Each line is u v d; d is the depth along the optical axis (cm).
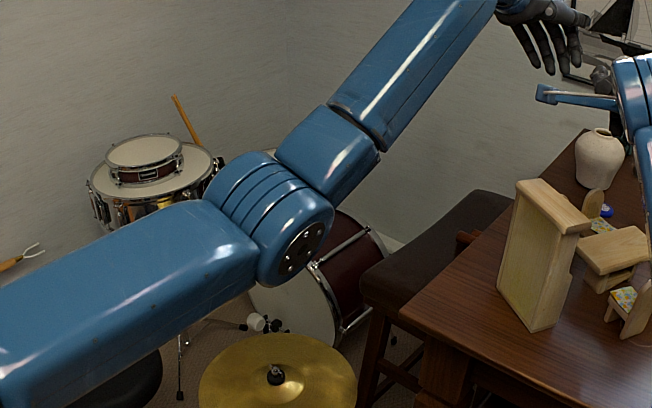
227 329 180.2
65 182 143.9
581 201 81.7
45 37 122.9
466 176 161.7
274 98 199.5
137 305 37.7
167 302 39.9
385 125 56.3
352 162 54.0
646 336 53.1
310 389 99.7
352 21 168.4
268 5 180.0
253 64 185.3
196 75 168.1
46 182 138.7
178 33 156.4
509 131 144.6
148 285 39.0
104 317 35.6
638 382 47.1
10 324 32.1
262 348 110.5
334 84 185.7
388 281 91.2
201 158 140.4
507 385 59.1
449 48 57.5
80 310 35.2
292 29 188.9
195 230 45.1
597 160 80.5
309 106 199.0
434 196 174.0
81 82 137.0
